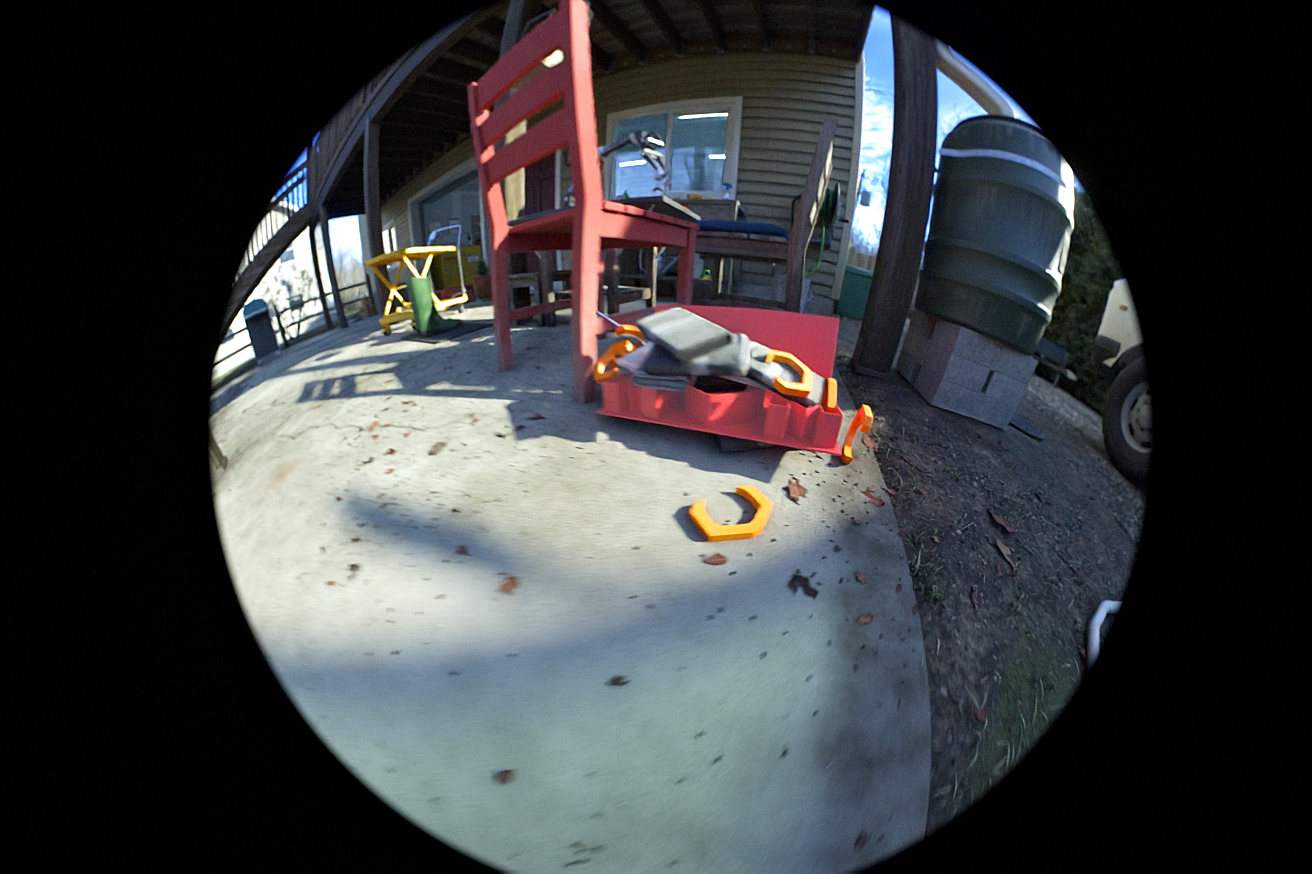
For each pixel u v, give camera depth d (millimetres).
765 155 1784
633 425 567
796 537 351
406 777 72
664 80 1550
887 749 128
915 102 394
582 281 500
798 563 317
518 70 263
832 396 454
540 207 2790
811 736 155
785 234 832
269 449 347
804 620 254
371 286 4783
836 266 2116
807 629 245
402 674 149
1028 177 271
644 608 265
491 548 301
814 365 600
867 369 979
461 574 263
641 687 197
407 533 290
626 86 1656
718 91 1526
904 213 646
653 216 577
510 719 152
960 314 651
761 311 605
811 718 169
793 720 169
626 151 3723
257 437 373
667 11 824
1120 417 489
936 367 796
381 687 129
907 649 208
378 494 334
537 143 382
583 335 557
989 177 370
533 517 353
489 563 283
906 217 650
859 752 133
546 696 177
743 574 305
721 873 60
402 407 588
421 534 295
